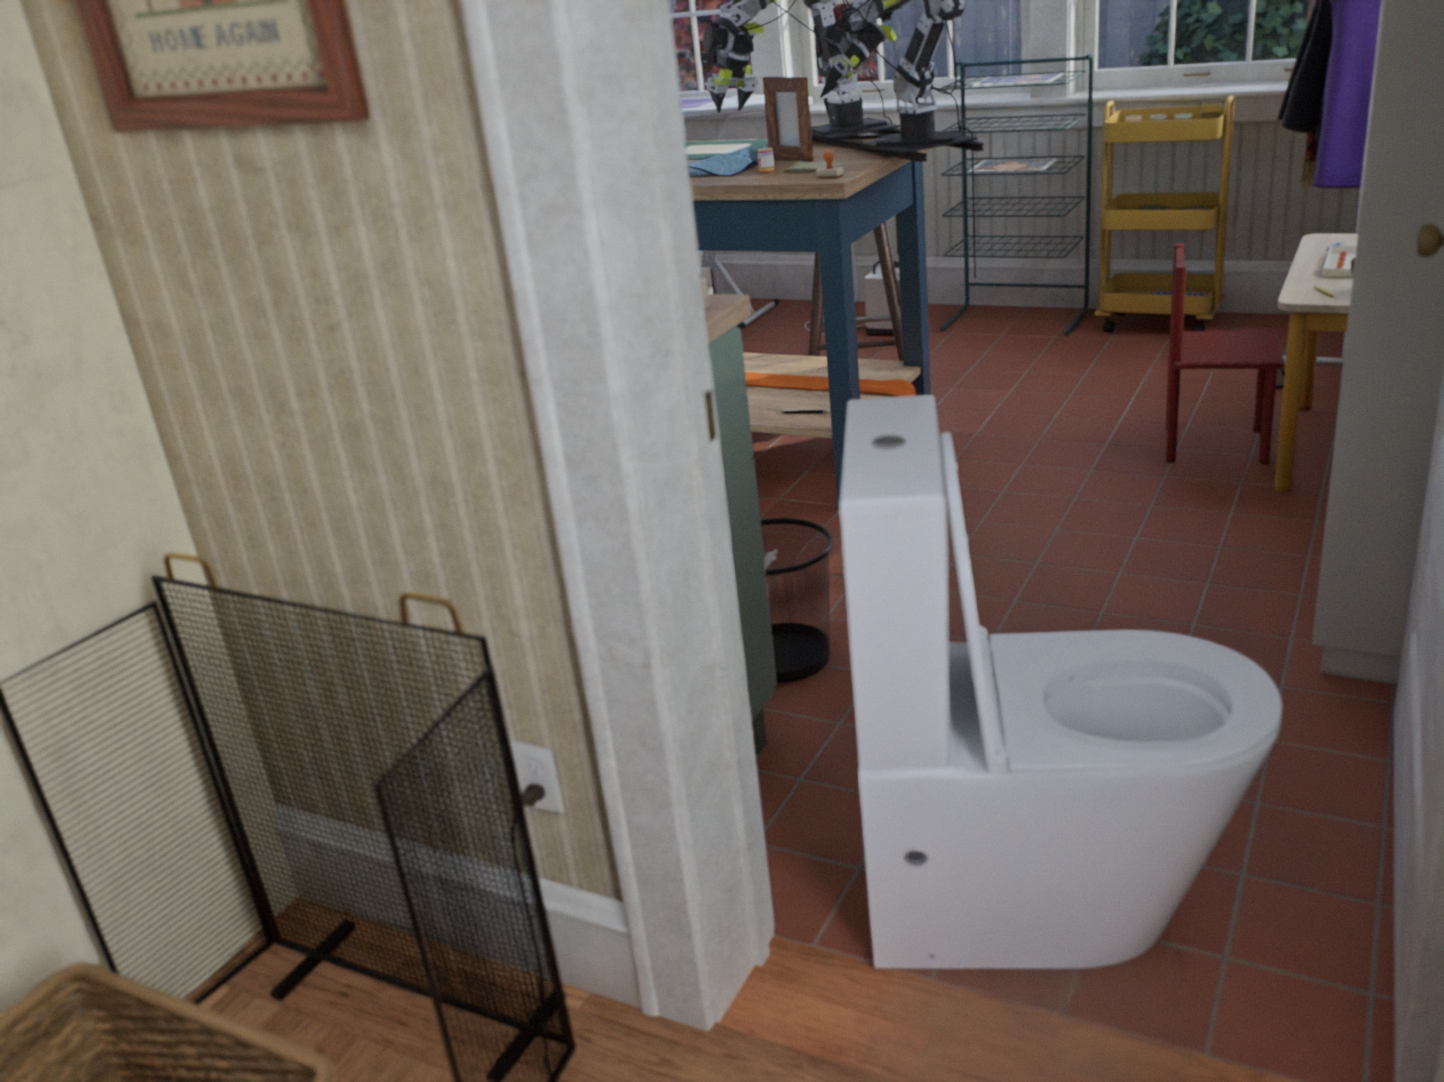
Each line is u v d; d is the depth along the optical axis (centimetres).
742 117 529.9
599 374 146.6
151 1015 169.6
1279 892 204.3
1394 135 210.9
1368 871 206.4
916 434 175.2
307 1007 203.8
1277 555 304.7
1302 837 215.3
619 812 177.7
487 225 146.9
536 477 160.5
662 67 145.1
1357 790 224.7
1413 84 206.6
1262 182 454.5
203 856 208.3
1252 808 223.3
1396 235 217.2
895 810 179.1
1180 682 196.0
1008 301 514.7
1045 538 325.5
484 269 149.9
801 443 402.9
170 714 199.2
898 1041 185.3
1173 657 195.4
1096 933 188.9
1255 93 439.7
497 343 153.9
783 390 383.0
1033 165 463.6
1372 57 376.1
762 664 247.6
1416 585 221.2
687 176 156.4
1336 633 252.2
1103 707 199.8
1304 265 339.6
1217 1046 178.7
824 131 366.1
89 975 172.4
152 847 193.1
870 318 442.4
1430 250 198.2
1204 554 309.0
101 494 184.0
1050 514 337.8
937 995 192.4
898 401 187.8
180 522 196.8
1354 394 231.3
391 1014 200.5
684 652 168.6
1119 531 324.7
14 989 180.6
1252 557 305.1
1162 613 286.0
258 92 151.5
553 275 143.5
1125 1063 177.7
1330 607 250.5
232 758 211.4
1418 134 209.3
